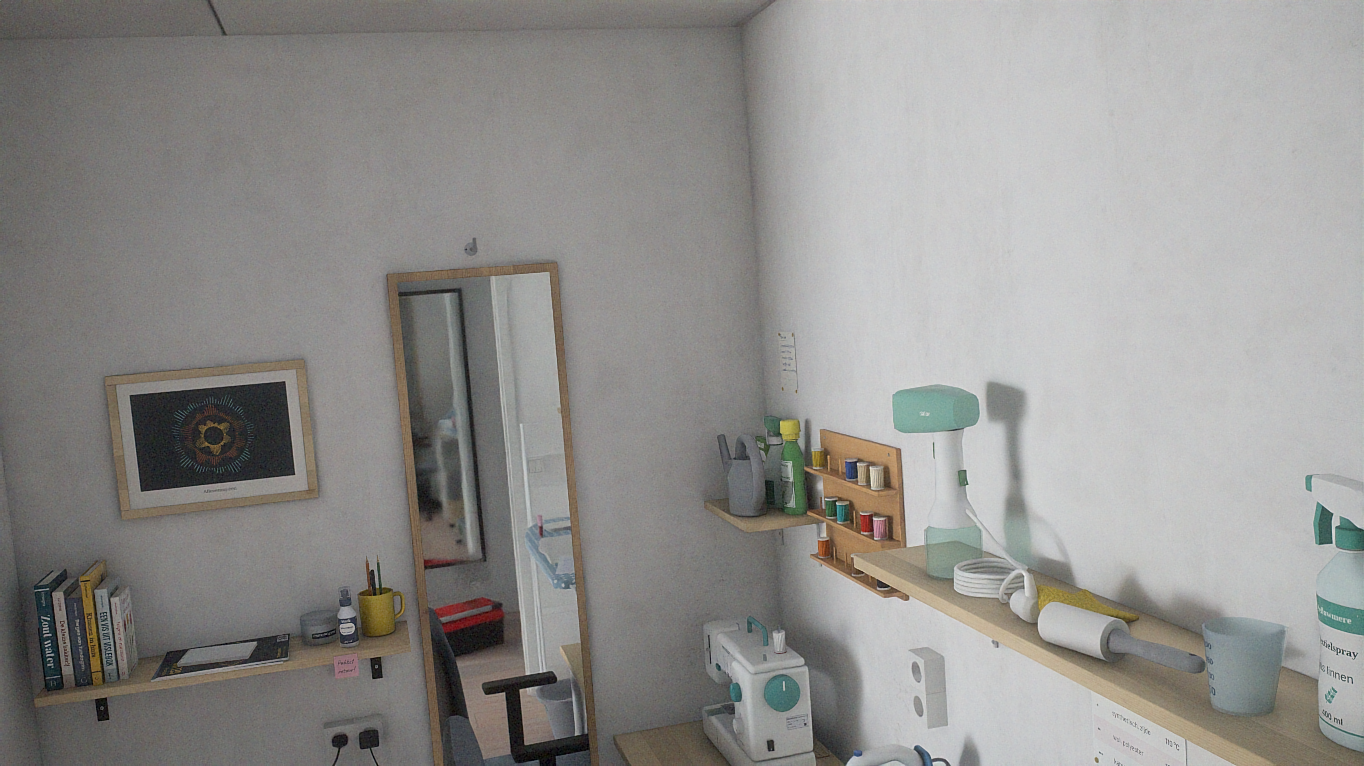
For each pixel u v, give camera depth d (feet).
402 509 8.933
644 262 9.307
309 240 8.621
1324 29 3.860
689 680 9.647
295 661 8.162
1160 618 4.981
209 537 8.574
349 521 8.834
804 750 8.170
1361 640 3.500
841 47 7.557
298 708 8.826
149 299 8.358
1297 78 3.989
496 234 8.982
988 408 6.202
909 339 7.020
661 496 9.476
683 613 9.593
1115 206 5.010
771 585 9.784
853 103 7.463
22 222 8.107
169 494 8.428
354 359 8.764
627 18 8.800
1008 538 6.131
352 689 8.923
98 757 8.471
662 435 9.443
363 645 8.401
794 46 8.325
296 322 8.636
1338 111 3.838
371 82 8.662
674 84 9.275
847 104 7.553
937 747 7.180
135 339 8.351
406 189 8.781
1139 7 4.736
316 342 8.683
